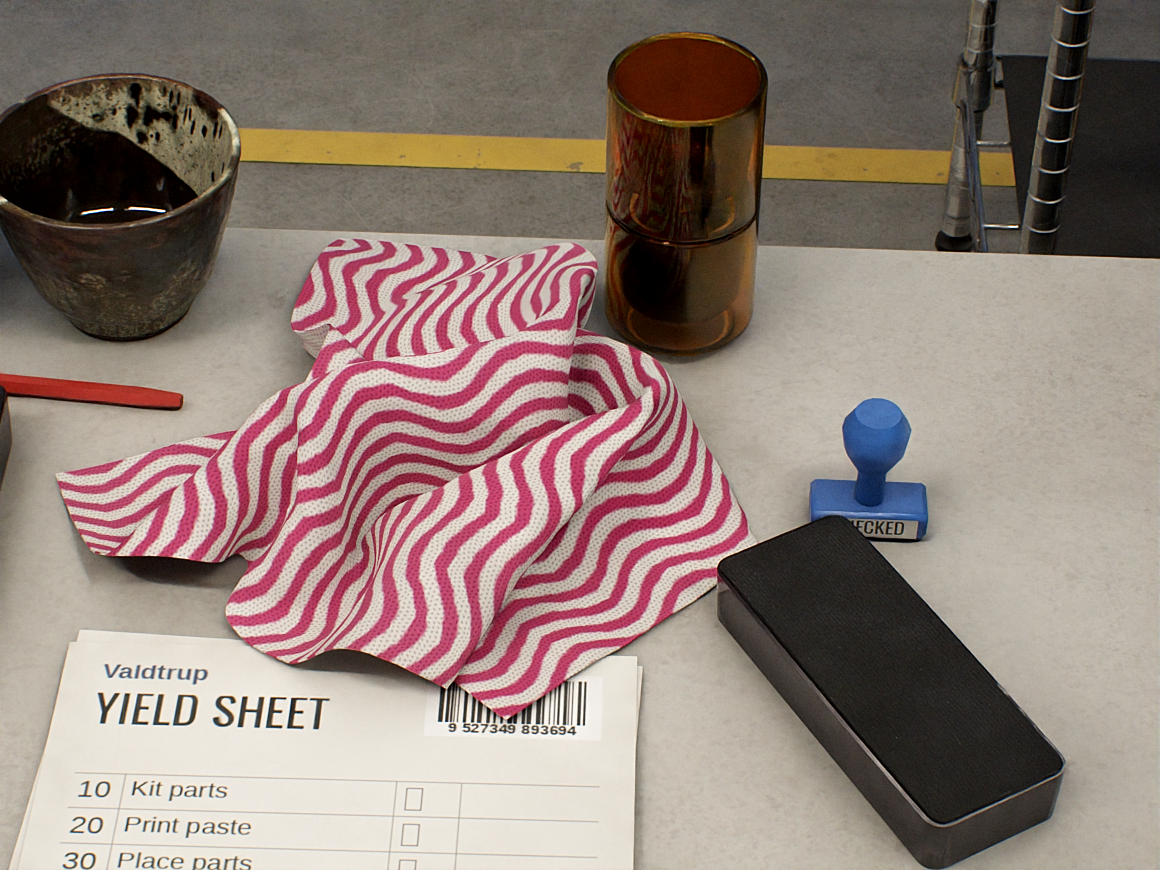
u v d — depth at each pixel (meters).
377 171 2.503
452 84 2.604
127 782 0.977
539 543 1.020
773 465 1.107
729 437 1.119
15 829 0.967
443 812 0.968
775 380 1.145
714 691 1.016
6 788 0.981
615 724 0.998
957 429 1.123
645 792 0.980
